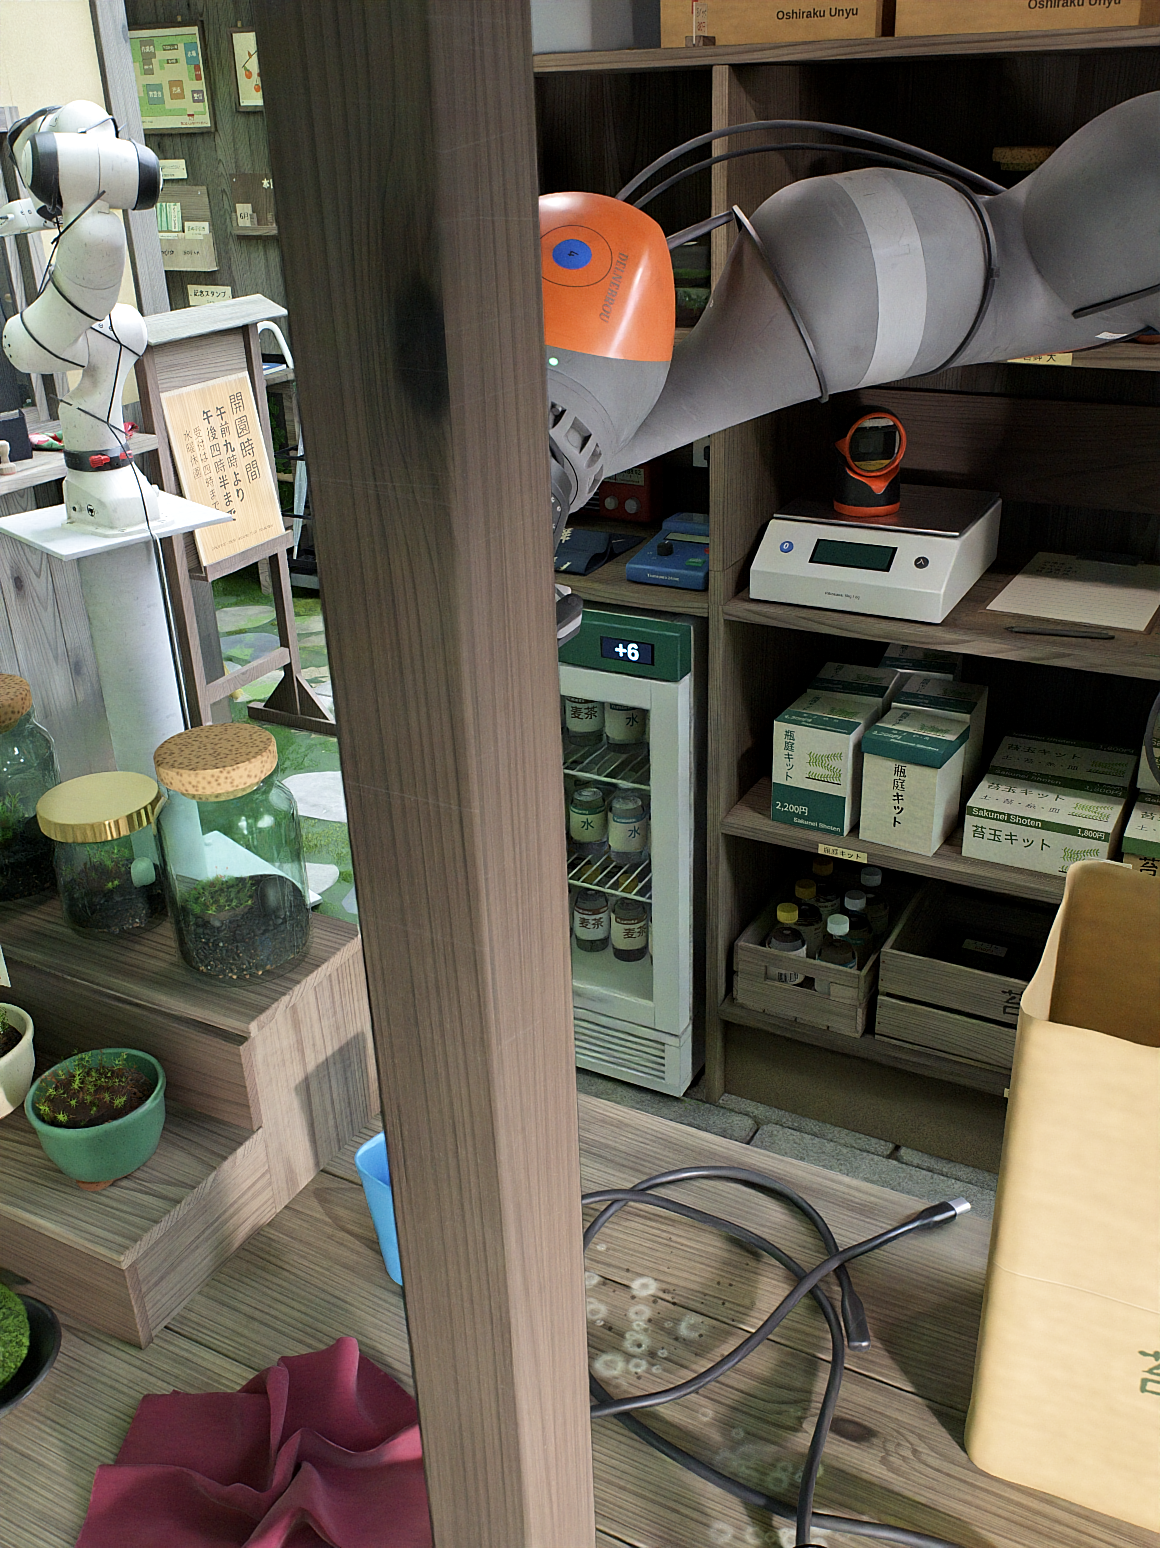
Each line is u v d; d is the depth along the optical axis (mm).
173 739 976
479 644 378
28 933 1073
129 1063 955
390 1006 446
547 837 434
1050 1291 746
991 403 2179
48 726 3434
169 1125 996
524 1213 469
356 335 351
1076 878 823
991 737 2432
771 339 900
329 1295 961
